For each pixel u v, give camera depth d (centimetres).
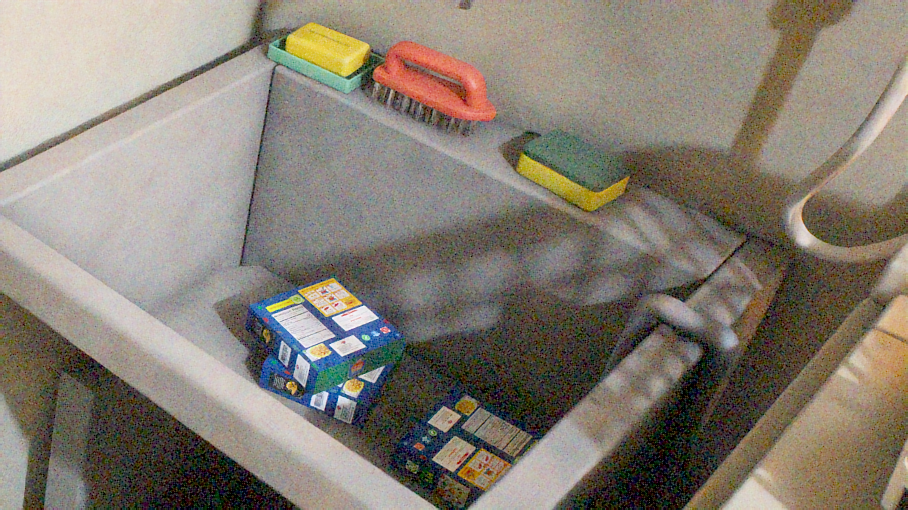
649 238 122.7
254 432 102.0
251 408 102.3
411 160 137.8
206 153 146.2
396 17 144.0
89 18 135.4
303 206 152.9
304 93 145.1
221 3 151.9
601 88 129.3
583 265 127.5
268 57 147.9
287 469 100.9
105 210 137.0
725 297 115.9
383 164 141.0
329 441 99.6
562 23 129.4
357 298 147.1
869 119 103.9
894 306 100.0
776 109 117.3
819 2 110.7
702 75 121.0
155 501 180.3
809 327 123.9
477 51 138.1
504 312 137.4
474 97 133.2
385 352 141.8
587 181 124.5
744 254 121.3
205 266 159.9
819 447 87.3
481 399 145.1
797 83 114.9
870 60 109.7
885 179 112.9
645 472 121.7
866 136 104.7
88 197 133.5
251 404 102.6
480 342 141.6
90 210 135.0
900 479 74.9
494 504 95.1
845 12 109.5
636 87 126.4
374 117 139.2
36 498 180.9
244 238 163.7
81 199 132.7
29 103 135.4
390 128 138.1
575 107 132.3
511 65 135.8
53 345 163.5
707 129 122.9
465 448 133.5
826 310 121.9
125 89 146.6
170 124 137.7
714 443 137.3
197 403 106.0
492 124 138.4
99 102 144.3
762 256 121.1
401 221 142.6
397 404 143.6
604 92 129.2
